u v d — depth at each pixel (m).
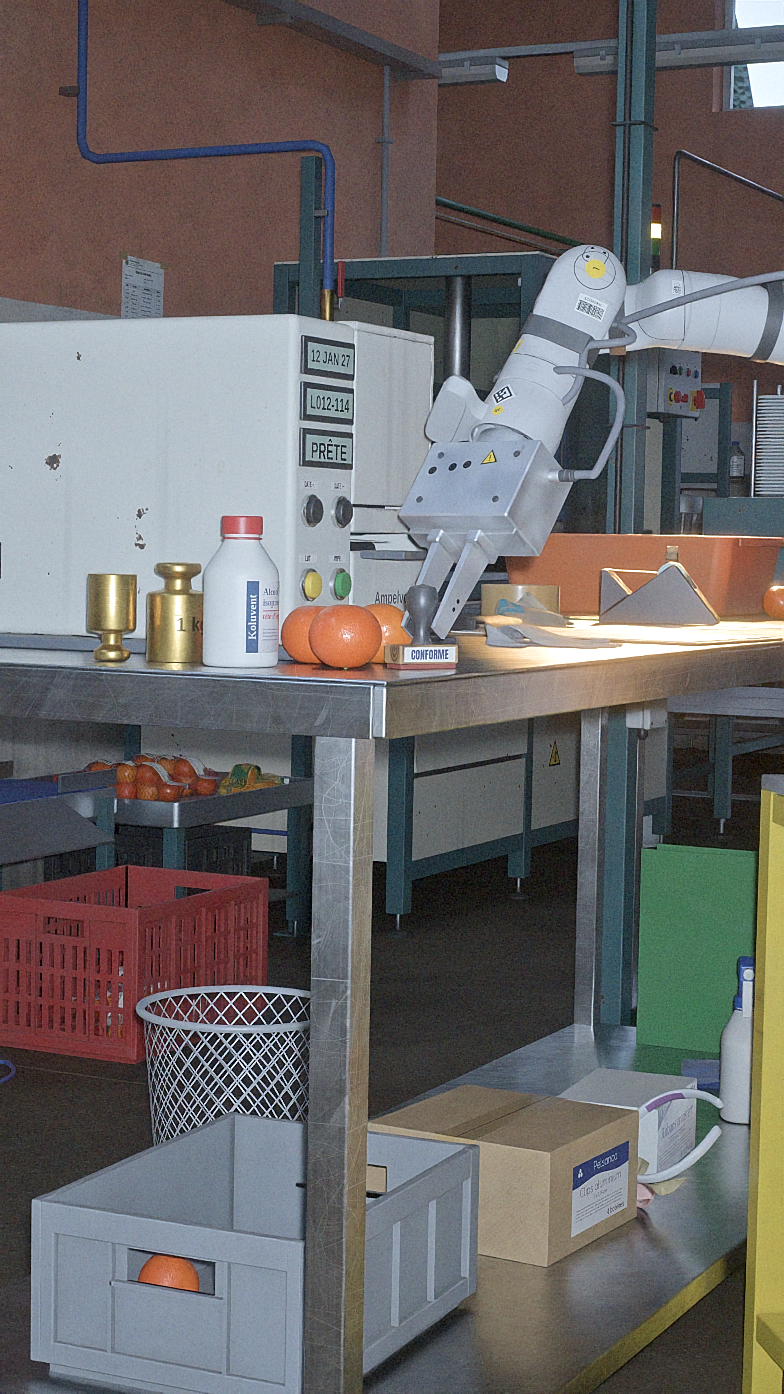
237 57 6.949
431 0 8.082
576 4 11.675
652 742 7.509
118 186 6.420
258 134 7.079
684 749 11.555
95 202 6.325
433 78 7.935
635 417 3.931
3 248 5.968
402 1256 2.331
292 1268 2.131
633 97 3.903
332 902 1.816
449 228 12.049
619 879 3.985
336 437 2.096
